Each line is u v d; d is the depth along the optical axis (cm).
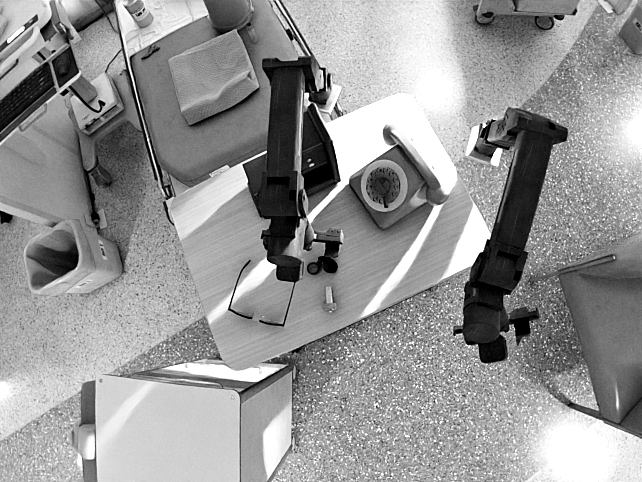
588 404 156.9
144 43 145.4
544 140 53.1
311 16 215.6
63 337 193.9
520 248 56.1
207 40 141.3
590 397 157.4
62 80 117.6
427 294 177.0
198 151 131.2
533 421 159.2
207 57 135.6
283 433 147.1
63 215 176.9
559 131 52.0
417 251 94.6
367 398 170.9
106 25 237.6
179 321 187.9
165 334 187.4
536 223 177.1
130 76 159.1
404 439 165.1
